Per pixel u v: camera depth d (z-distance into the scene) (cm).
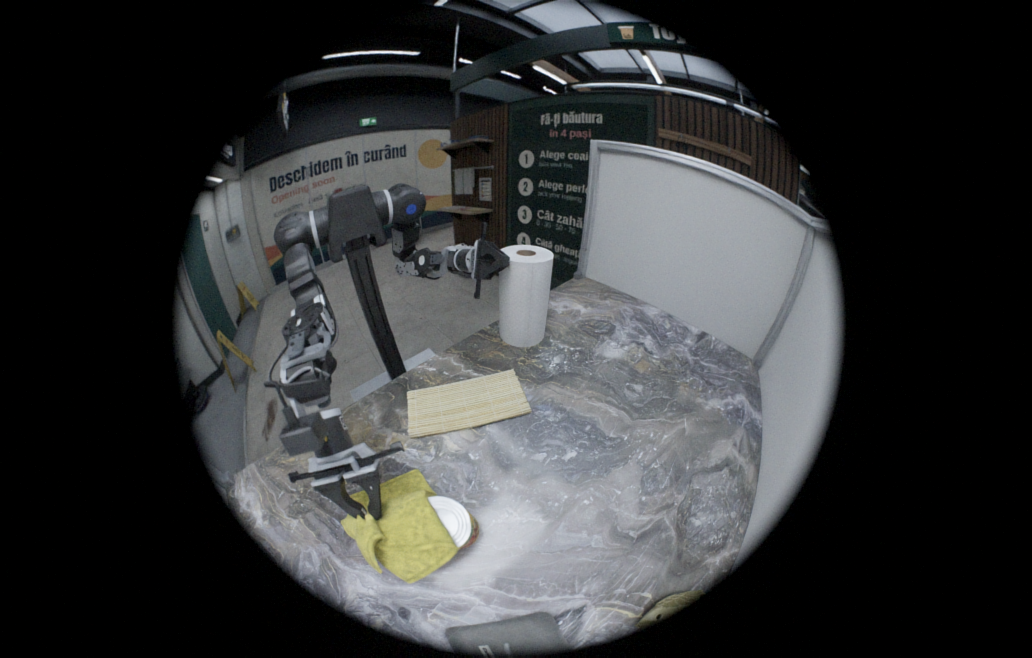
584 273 95.6
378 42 115.7
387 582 14.8
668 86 96.8
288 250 32.3
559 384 50.6
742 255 45.7
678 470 30.5
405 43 147.2
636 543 21.0
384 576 15.6
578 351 59.4
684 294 68.1
